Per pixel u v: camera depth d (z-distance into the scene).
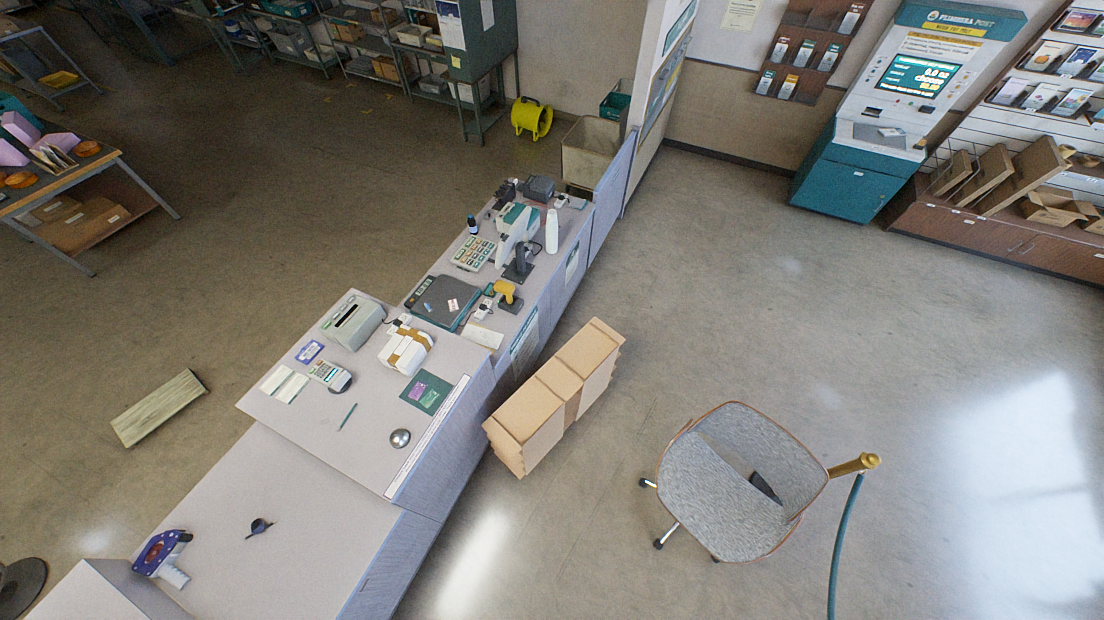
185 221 4.037
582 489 2.550
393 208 4.152
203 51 6.399
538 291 2.377
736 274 3.615
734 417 1.957
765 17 3.490
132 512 2.474
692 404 2.886
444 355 1.899
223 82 5.781
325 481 1.733
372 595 1.745
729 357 3.113
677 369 3.052
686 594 2.229
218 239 3.885
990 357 3.111
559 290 2.858
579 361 2.336
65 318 3.336
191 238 3.893
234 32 6.388
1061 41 2.838
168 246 3.830
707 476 2.101
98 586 1.369
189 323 3.305
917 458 2.662
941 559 2.325
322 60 5.619
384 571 1.771
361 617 1.723
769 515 1.956
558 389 2.232
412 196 4.266
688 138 4.628
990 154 3.416
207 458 2.665
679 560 2.324
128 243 3.854
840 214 3.936
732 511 2.001
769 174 4.487
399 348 1.811
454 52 3.973
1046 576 2.277
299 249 3.805
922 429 2.777
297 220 4.045
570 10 4.160
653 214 4.094
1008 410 2.858
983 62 2.968
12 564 2.300
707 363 3.082
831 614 1.640
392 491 1.545
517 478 2.590
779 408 2.868
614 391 2.946
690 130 4.546
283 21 5.346
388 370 1.853
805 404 2.885
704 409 2.864
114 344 3.187
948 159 3.633
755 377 3.012
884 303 3.421
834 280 3.573
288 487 1.719
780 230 3.953
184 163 4.619
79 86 5.358
